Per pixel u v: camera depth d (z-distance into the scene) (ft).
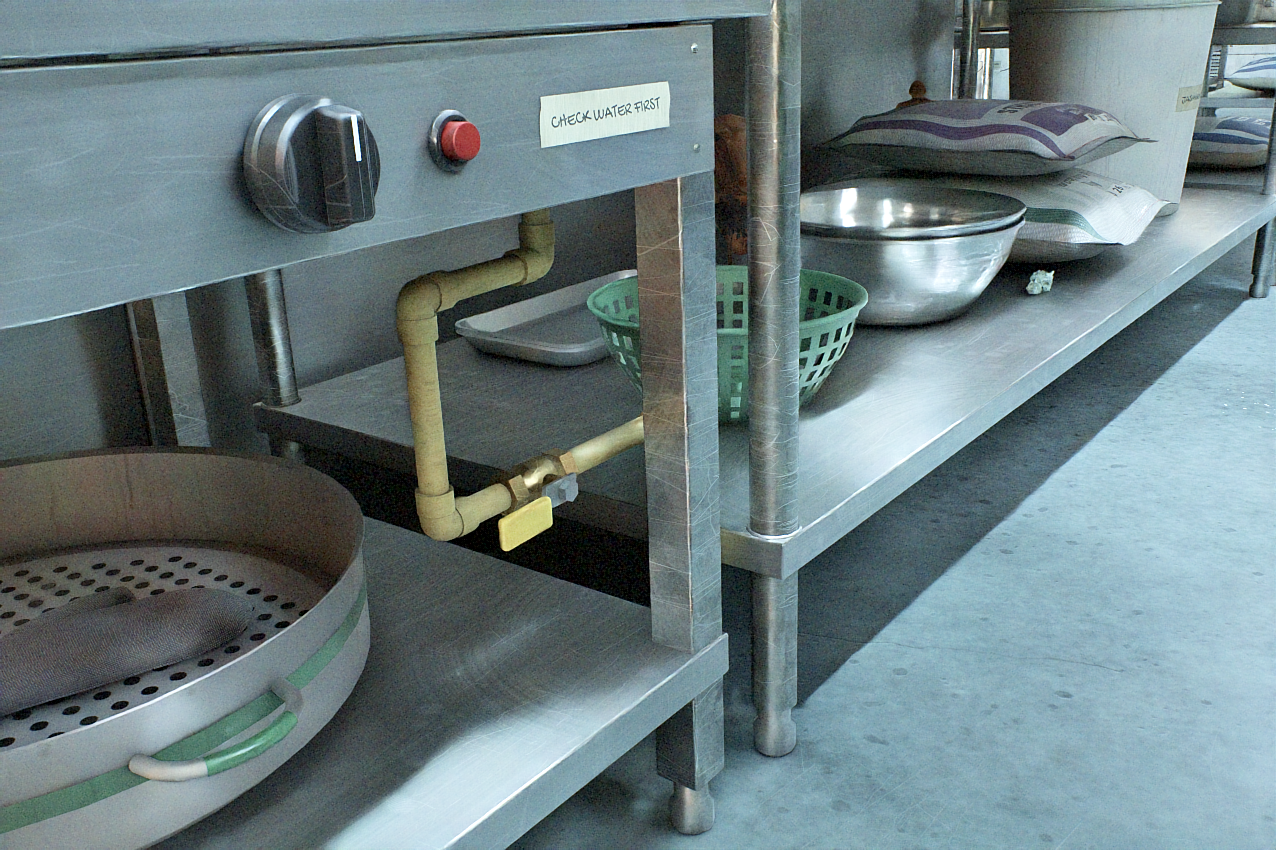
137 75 1.375
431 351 2.214
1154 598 3.997
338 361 4.656
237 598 2.908
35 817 1.995
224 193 1.490
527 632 2.875
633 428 2.783
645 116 2.131
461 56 1.762
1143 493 4.824
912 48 8.105
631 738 2.573
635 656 2.748
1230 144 8.356
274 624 2.875
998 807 3.007
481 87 1.805
